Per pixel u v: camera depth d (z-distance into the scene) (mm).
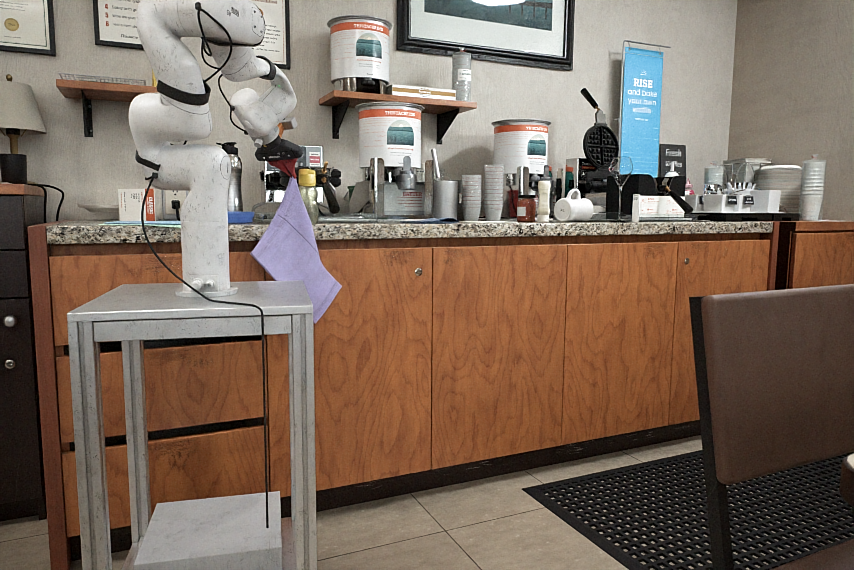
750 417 853
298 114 2493
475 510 1964
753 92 3347
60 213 2188
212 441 1721
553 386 2192
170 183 1273
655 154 3186
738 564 1659
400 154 2193
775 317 889
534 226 2078
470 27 2752
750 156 3380
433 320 1966
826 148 3004
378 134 2182
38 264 1494
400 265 1898
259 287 1428
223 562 1266
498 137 2622
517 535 1815
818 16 3012
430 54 2700
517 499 2040
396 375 1933
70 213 2201
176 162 1250
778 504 2011
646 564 1657
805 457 896
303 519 1217
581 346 2225
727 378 839
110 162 2235
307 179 1781
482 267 2019
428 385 1984
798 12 3102
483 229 1998
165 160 1255
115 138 2233
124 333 1101
